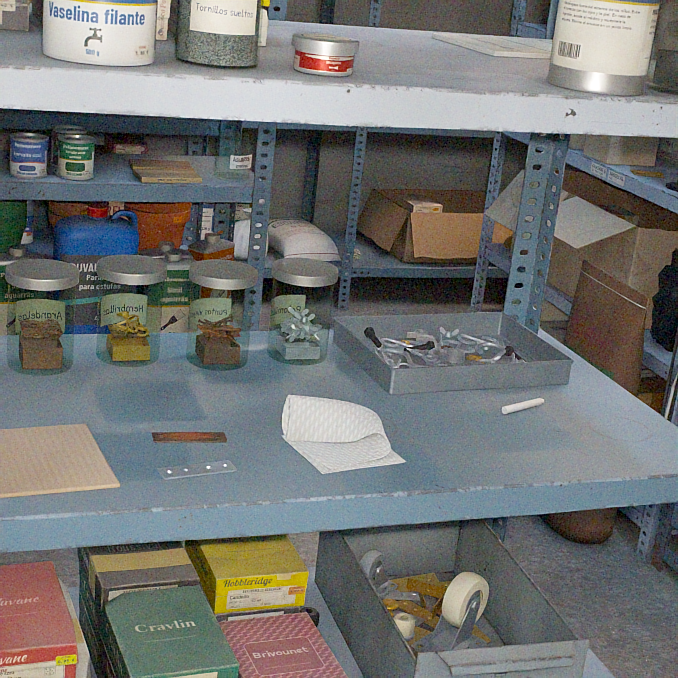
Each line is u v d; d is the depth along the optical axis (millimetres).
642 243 3118
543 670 1536
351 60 1193
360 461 1370
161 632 1443
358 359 1663
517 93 1215
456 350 1681
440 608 1811
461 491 1351
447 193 5093
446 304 4836
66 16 1090
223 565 1596
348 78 1188
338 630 1760
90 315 2713
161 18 1301
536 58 1509
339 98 1156
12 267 1510
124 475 1298
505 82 1276
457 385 1614
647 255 3135
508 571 1756
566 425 1546
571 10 1262
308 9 4747
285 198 4973
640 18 1249
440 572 1935
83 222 2664
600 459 1460
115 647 1426
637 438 1530
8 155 2749
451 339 1801
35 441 1342
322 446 1398
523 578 1711
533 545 3076
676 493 1451
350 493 1312
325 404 1416
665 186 3018
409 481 1354
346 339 1697
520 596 1720
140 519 1236
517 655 1494
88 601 1631
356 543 1875
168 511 1243
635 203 3745
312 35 1199
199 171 2792
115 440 1374
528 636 1696
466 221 4740
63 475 1275
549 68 1308
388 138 5030
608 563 3029
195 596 1521
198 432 1411
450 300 4889
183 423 1435
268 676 1469
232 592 1578
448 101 1192
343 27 1620
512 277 1862
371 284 4981
